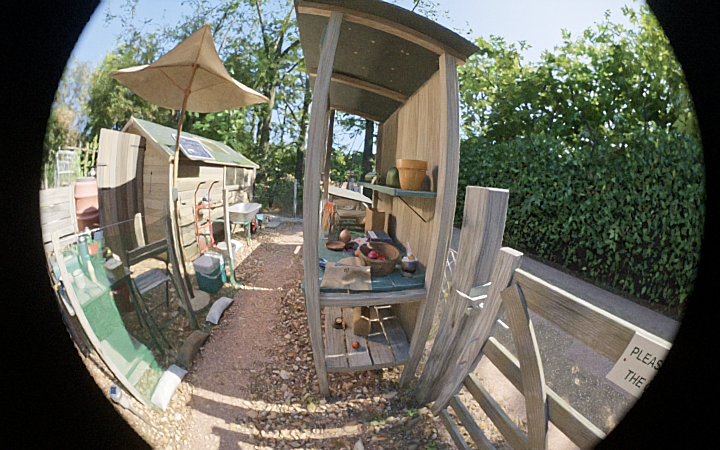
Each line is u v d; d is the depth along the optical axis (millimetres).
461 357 473
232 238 3036
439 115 804
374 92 1247
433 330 1380
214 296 1337
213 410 292
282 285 1908
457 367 520
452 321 612
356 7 531
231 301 1336
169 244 748
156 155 1376
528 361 254
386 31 617
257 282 1855
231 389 507
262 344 995
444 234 704
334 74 1139
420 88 999
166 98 955
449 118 664
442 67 663
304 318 1432
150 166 1356
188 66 882
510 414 384
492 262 570
